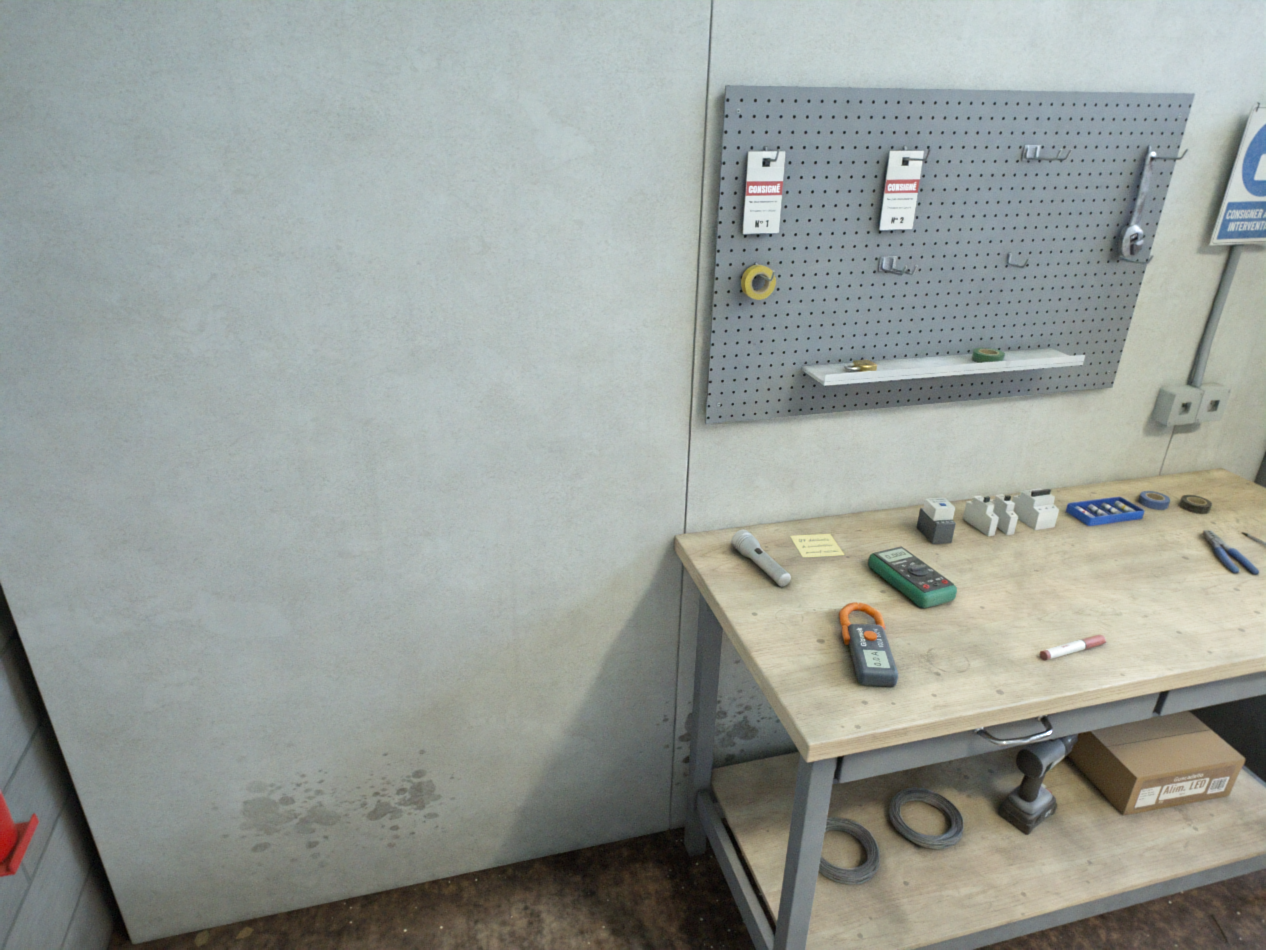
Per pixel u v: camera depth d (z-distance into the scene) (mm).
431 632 1750
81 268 1300
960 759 2116
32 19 1158
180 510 1501
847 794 2005
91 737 1644
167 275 1336
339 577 1640
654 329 1596
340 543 1610
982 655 1443
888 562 1644
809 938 1668
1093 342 1864
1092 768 2048
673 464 1734
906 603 1583
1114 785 1981
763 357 1659
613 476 1708
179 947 1885
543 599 1790
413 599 1705
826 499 1879
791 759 2105
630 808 2130
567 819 2087
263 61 1249
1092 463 2050
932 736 1310
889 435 1850
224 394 1437
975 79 1556
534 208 1443
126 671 1604
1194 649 1470
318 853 1920
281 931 1925
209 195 1304
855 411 1799
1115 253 1779
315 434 1508
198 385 1419
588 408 1629
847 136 1514
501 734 1915
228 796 1788
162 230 1308
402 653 1753
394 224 1394
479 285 1474
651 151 1455
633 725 2012
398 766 1875
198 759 1730
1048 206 1687
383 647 1734
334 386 1481
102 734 1647
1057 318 1810
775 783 2033
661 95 1420
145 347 1372
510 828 2048
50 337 1329
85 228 1279
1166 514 1931
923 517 1817
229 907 1917
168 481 1474
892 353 1736
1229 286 1901
